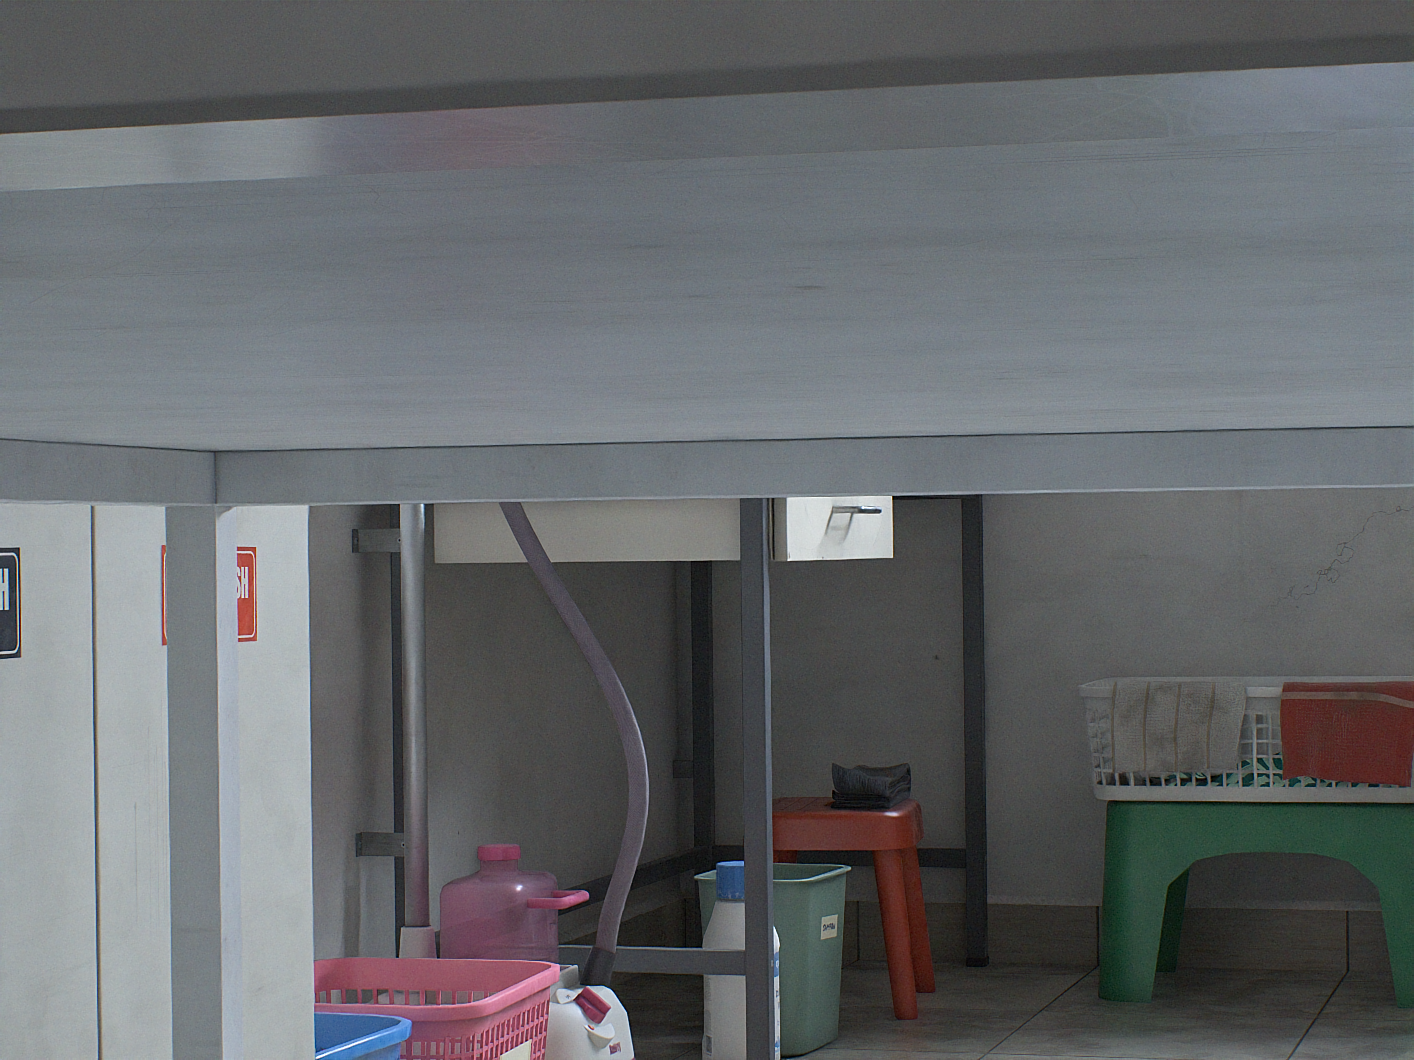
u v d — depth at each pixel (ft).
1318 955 16.736
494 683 14.946
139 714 7.724
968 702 17.081
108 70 0.759
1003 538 17.244
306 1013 8.659
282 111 0.750
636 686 17.042
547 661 15.670
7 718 7.099
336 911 13.111
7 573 7.106
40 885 7.234
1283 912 16.787
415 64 0.738
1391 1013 15.175
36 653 7.232
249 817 8.324
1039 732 17.188
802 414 5.455
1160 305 3.027
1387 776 15.255
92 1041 7.464
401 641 13.321
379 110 0.745
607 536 13.201
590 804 16.276
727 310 3.027
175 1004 7.052
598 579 16.449
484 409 5.106
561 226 2.217
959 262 2.539
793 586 17.575
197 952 7.038
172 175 0.862
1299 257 2.527
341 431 5.969
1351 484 6.368
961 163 1.877
